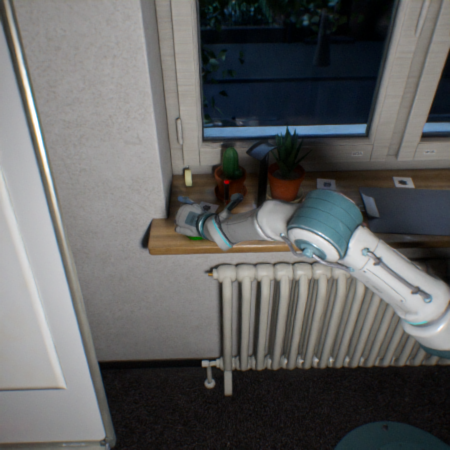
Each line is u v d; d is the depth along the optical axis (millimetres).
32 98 481
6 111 488
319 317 1416
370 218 1288
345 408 1694
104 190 1239
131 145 1147
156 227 1273
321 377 1797
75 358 692
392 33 1216
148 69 1019
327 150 1423
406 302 644
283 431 1628
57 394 735
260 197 1211
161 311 1602
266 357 1679
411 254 1442
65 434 791
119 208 1283
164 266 1448
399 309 674
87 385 725
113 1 920
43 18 938
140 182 1225
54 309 639
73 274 603
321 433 1620
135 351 1765
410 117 1354
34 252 586
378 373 1809
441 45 1212
